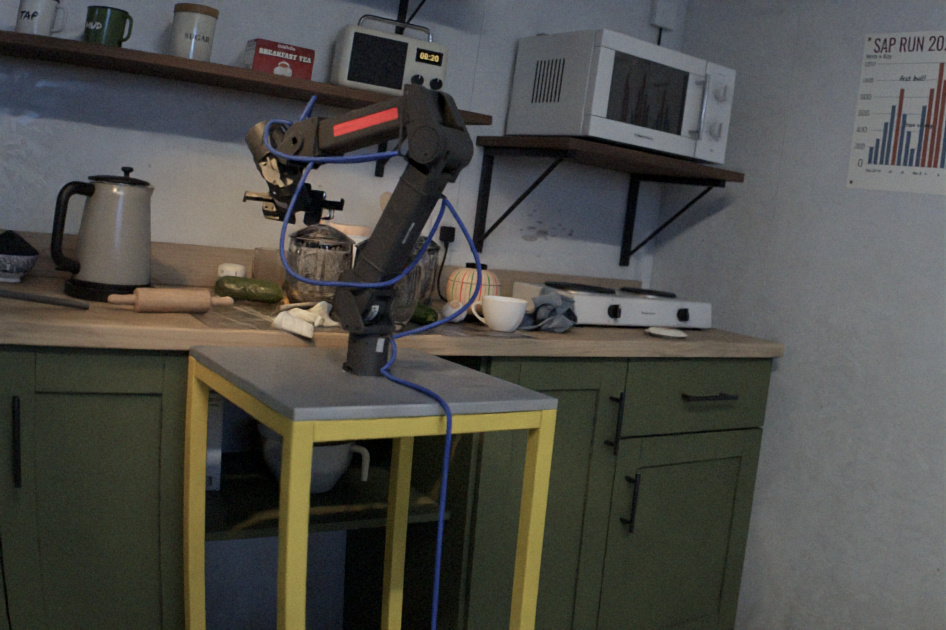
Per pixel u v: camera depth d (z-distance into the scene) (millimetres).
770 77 2559
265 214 1467
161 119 1778
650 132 2263
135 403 1319
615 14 2618
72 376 1233
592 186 2648
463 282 1925
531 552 1358
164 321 1375
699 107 2369
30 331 1161
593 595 2073
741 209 2608
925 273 2189
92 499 1275
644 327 2355
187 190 1843
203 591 1338
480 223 2376
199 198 1865
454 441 1864
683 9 2801
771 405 2495
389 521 1620
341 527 1688
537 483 1351
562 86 2213
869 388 2281
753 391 2378
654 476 2175
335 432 1094
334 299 1317
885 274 2267
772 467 2480
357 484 1930
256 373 1203
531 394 1365
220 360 1246
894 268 2250
